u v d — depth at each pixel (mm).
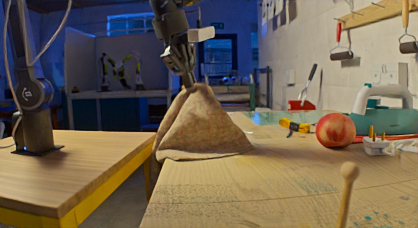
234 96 1699
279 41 2031
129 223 1723
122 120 3993
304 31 1509
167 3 500
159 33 516
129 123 4001
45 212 250
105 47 3668
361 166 410
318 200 306
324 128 520
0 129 1615
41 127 446
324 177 379
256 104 2825
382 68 745
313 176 388
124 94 2786
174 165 470
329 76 1226
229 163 475
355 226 235
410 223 218
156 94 2782
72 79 2988
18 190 280
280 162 467
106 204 2000
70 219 269
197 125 535
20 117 430
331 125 510
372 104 731
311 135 672
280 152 531
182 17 512
